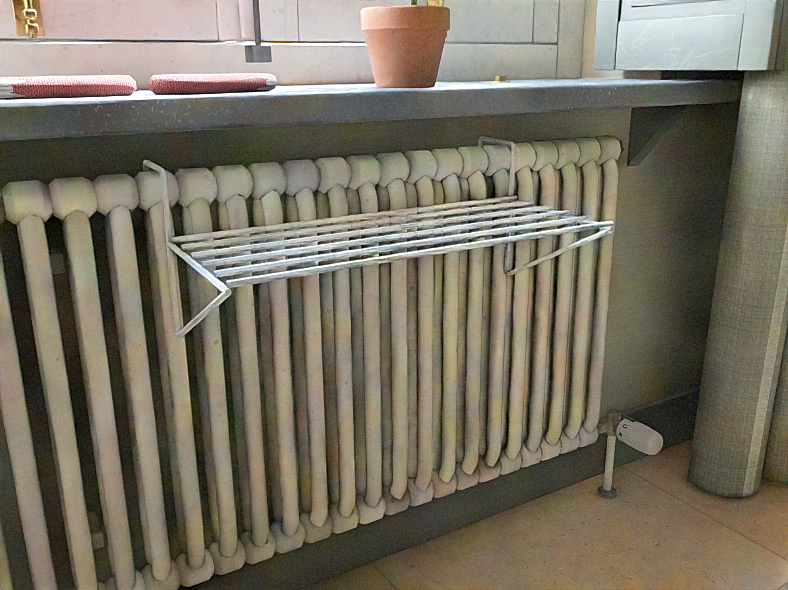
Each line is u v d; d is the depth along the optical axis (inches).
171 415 38.19
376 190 41.47
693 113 56.81
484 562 50.19
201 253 31.16
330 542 47.96
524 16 56.39
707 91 49.66
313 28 48.07
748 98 49.23
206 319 36.18
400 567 49.77
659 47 50.76
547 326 48.39
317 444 41.31
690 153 57.77
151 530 37.52
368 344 41.58
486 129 47.14
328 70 49.27
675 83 47.99
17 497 35.54
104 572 41.15
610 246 49.53
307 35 47.98
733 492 55.97
